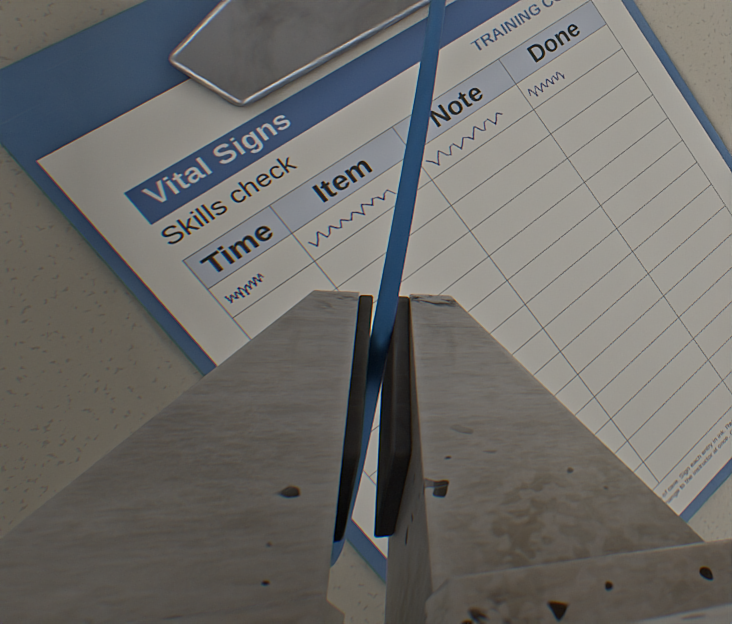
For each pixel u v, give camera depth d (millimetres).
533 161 278
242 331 231
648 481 289
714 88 323
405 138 258
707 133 316
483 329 87
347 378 69
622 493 59
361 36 248
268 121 239
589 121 290
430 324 85
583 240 285
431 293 258
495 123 273
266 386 64
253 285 233
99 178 217
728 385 309
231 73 229
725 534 308
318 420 61
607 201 291
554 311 277
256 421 59
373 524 244
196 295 226
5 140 209
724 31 328
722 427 306
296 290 239
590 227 287
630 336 291
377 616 246
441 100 265
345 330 79
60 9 220
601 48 295
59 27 220
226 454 54
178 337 224
